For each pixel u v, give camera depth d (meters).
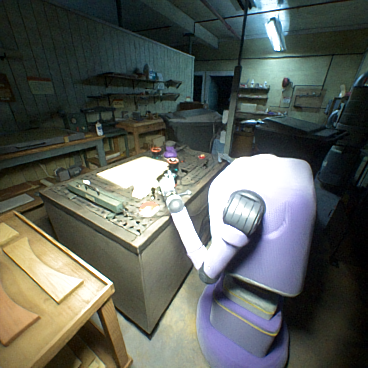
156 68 3.999
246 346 0.911
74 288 0.604
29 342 0.483
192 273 1.496
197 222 1.258
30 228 0.867
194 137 2.546
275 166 0.692
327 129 2.154
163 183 0.822
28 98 2.207
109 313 0.652
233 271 0.704
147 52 3.665
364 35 4.532
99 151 2.396
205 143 2.659
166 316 1.203
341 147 2.714
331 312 1.267
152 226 0.788
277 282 0.610
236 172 0.678
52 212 1.040
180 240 1.058
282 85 5.523
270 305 0.803
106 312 0.636
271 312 0.798
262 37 5.556
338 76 5.044
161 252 0.877
